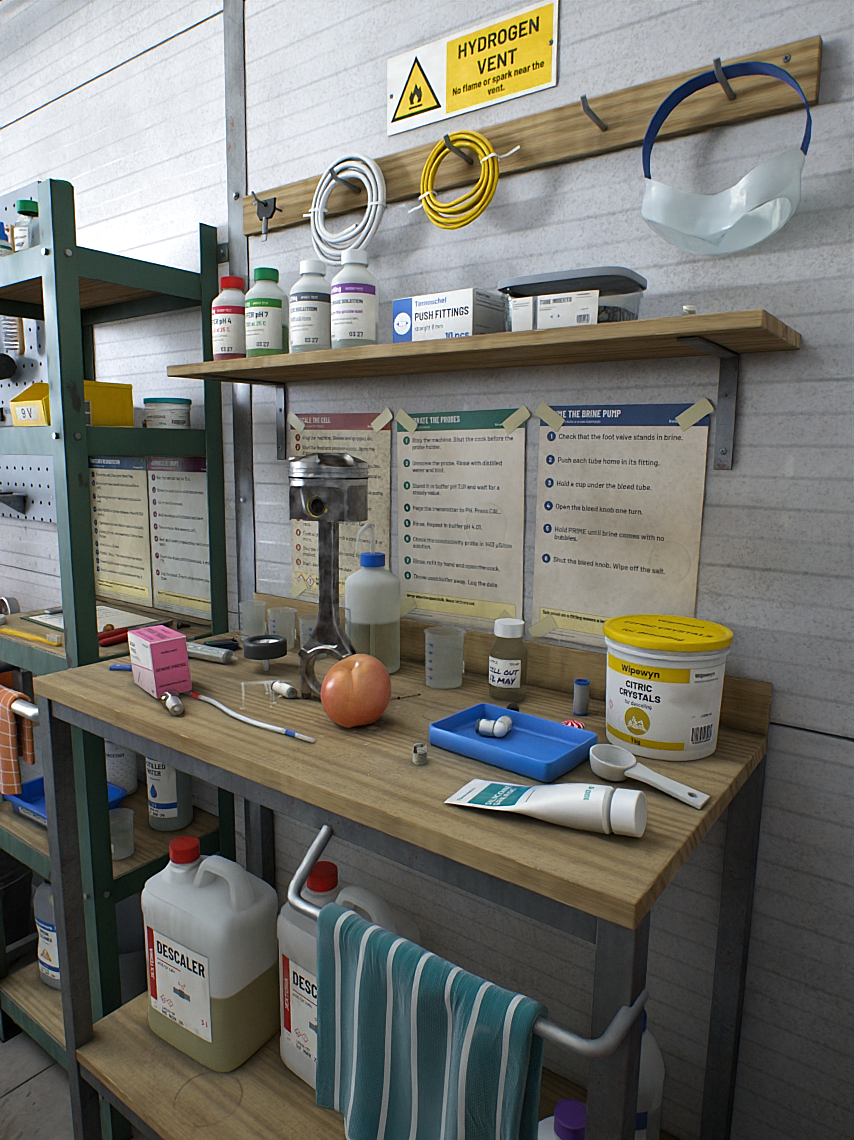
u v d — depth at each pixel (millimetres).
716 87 774
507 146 922
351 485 857
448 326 875
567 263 911
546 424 951
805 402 775
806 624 800
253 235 1216
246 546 1321
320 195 1066
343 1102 647
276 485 1261
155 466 1442
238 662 1095
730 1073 873
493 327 887
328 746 789
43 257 1076
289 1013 1037
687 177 817
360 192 1065
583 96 798
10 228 1571
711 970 907
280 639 1052
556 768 708
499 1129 545
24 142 1608
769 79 744
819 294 756
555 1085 1034
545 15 887
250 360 1017
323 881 1037
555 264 921
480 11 939
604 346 766
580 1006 1025
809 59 722
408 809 652
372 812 659
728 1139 904
